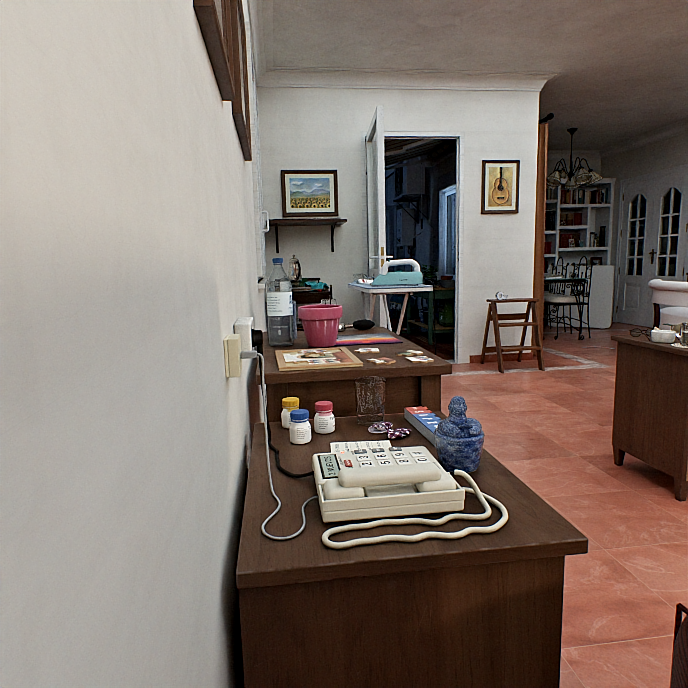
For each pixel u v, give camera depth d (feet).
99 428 0.767
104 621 0.751
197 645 1.484
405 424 3.785
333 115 14.819
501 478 2.801
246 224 5.454
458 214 15.807
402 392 4.439
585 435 9.438
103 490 0.771
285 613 2.121
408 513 2.383
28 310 0.564
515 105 15.447
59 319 0.643
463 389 13.085
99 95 0.839
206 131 2.279
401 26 11.835
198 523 1.595
